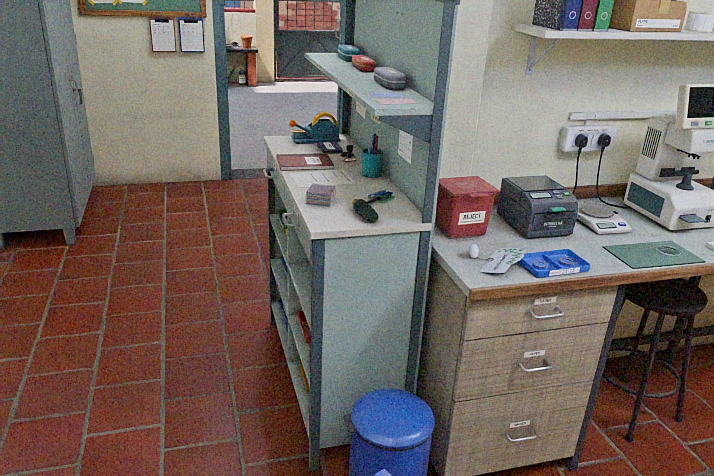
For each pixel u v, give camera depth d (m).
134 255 3.419
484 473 2.083
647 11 1.849
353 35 2.387
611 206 2.231
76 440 2.139
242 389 2.427
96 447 2.114
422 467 1.791
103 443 2.132
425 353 2.012
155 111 4.251
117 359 2.564
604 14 1.797
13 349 2.592
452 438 1.879
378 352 1.922
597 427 2.326
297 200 1.874
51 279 3.137
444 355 1.856
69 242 3.500
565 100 2.104
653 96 2.196
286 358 2.448
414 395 1.871
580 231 2.009
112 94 4.128
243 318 2.891
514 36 1.952
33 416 2.237
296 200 1.873
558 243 1.915
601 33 1.810
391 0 1.950
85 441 2.137
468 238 1.918
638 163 2.175
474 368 1.777
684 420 2.382
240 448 2.144
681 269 1.799
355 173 2.128
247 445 2.155
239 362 2.584
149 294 3.048
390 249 1.770
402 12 1.864
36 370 2.474
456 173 2.058
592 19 1.793
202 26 4.074
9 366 2.489
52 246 3.471
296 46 8.016
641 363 2.712
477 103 1.968
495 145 2.104
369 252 1.755
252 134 5.738
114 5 3.894
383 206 1.862
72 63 3.664
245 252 3.516
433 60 1.665
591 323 1.829
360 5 2.277
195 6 4.025
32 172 3.284
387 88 1.827
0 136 3.166
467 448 1.917
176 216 3.934
